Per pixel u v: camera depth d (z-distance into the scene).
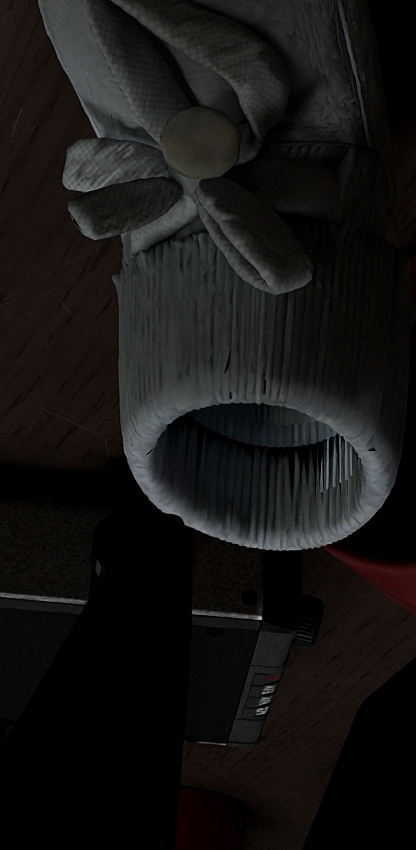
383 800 0.125
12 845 0.105
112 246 0.303
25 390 0.358
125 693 0.099
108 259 0.307
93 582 0.374
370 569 0.265
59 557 0.381
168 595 0.110
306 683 0.533
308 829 0.729
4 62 0.256
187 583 0.113
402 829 0.121
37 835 0.085
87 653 0.113
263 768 0.635
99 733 0.095
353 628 0.482
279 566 0.390
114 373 0.348
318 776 0.641
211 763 0.633
